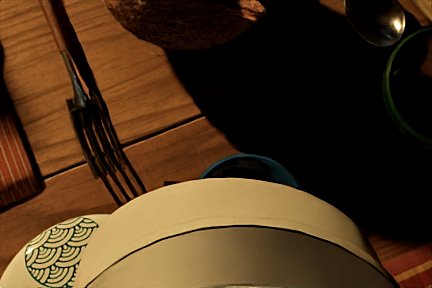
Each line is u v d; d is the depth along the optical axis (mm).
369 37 597
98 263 180
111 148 556
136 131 561
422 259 561
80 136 551
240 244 144
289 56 590
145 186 552
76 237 448
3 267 527
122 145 558
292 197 196
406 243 565
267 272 136
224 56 584
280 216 184
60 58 568
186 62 579
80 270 190
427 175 580
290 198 195
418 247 566
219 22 501
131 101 566
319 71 591
